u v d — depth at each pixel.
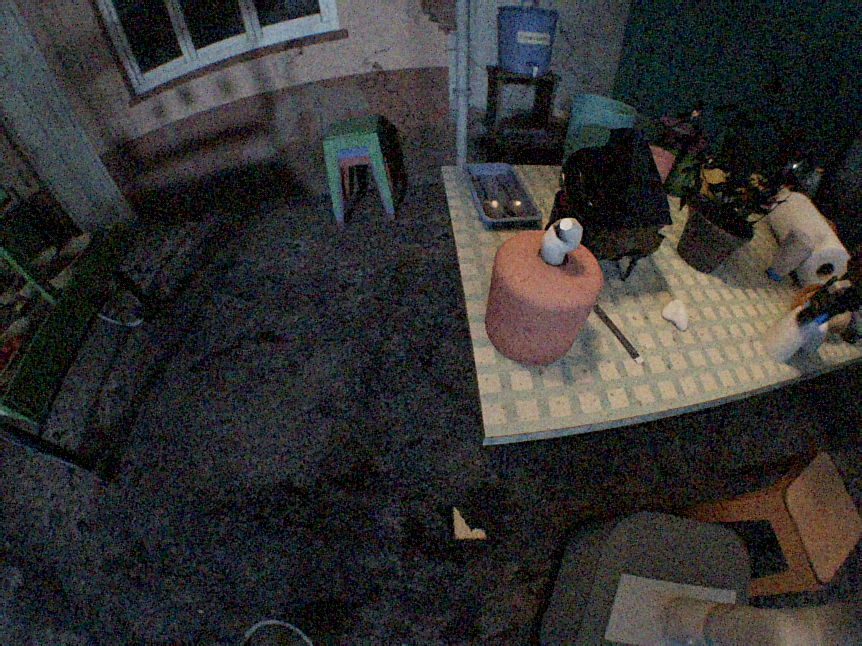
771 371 0.321
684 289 0.423
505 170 0.628
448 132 1.695
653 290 0.425
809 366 0.314
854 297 0.191
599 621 0.451
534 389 0.347
